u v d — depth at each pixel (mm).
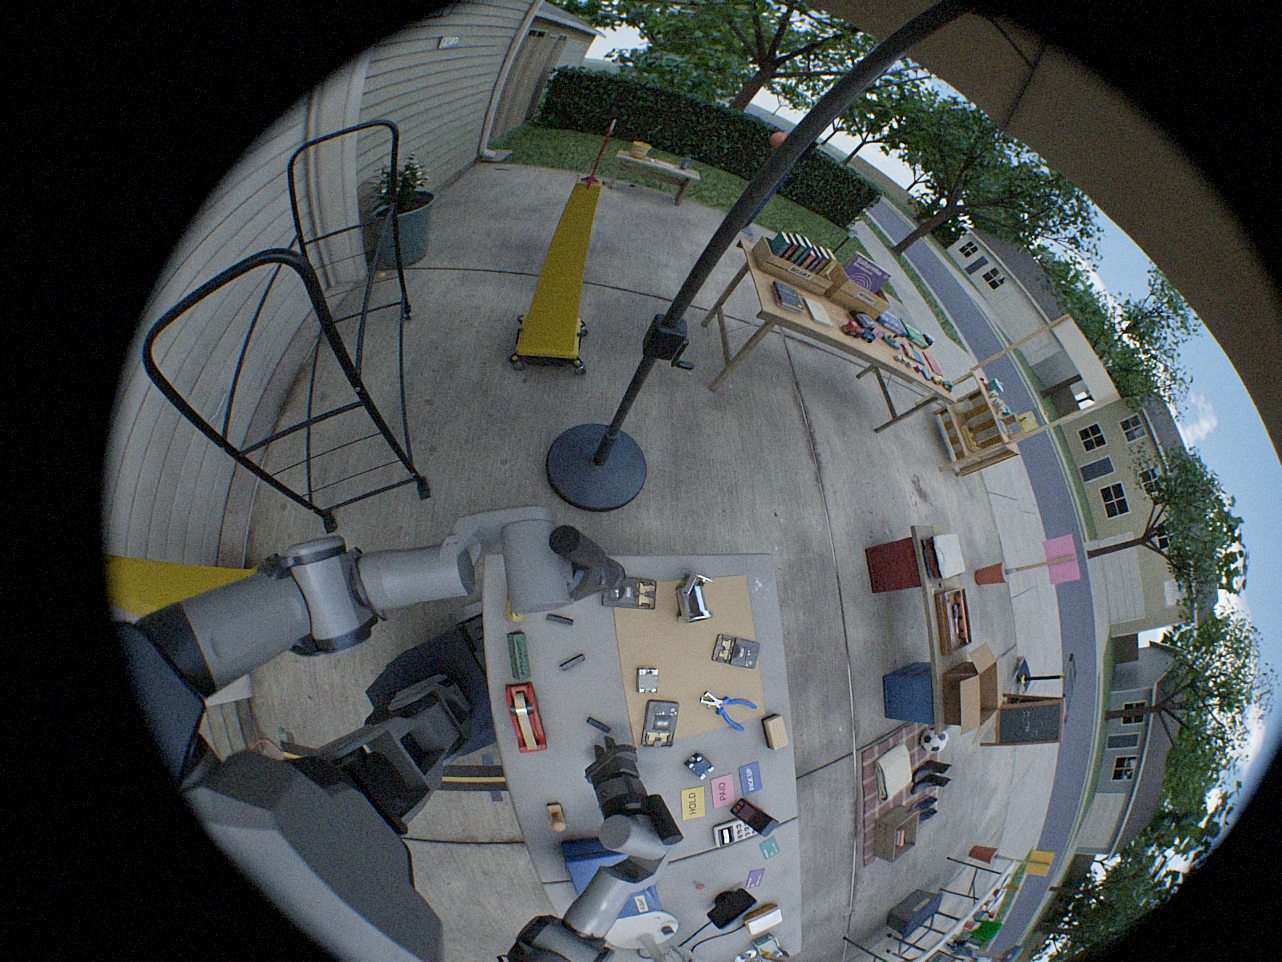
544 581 330
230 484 629
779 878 672
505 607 661
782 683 902
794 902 646
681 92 2356
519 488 1425
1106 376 1622
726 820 697
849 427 2651
